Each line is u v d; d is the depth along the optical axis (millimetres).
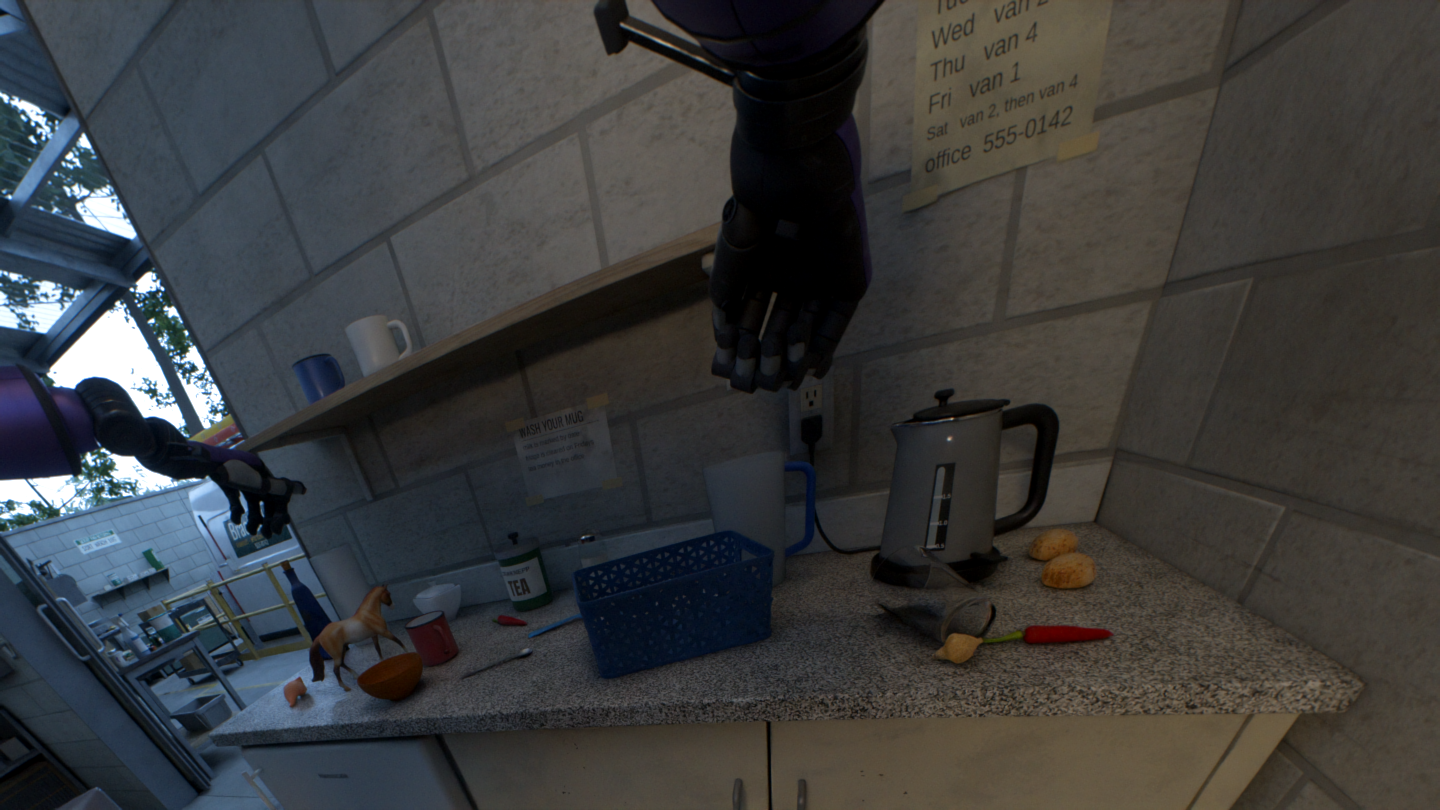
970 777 557
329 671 1128
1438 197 284
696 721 609
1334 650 385
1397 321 319
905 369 718
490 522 1110
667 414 866
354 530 1231
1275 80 388
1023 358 663
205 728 3342
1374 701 353
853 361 734
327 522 1238
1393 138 305
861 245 371
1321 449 387
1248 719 419
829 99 277
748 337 453
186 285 937
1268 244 418
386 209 769
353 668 1090
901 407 751
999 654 512
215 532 5331
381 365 826
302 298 899
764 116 290
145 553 6957
